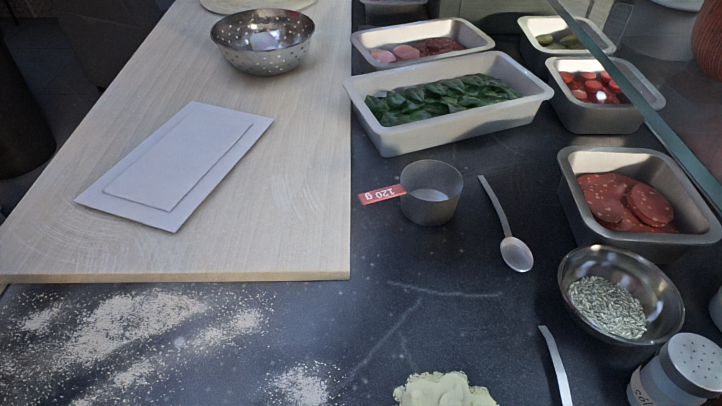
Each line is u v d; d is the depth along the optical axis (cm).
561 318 49.5
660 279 48.0
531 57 89.1
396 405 42.6
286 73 85.0
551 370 45.2
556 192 64.4
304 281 52.9
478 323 49.0
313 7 108.8
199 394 43.2
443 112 73.6
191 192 59.7
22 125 195.1
